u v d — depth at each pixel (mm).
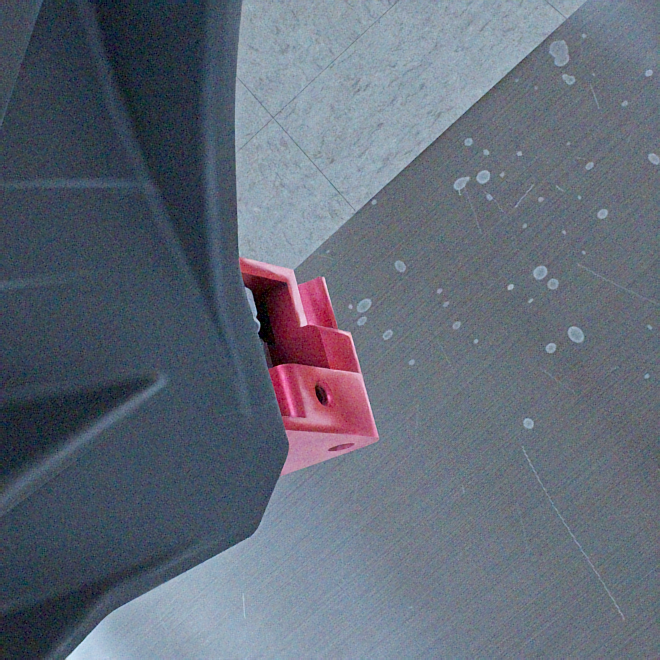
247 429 135
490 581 361
